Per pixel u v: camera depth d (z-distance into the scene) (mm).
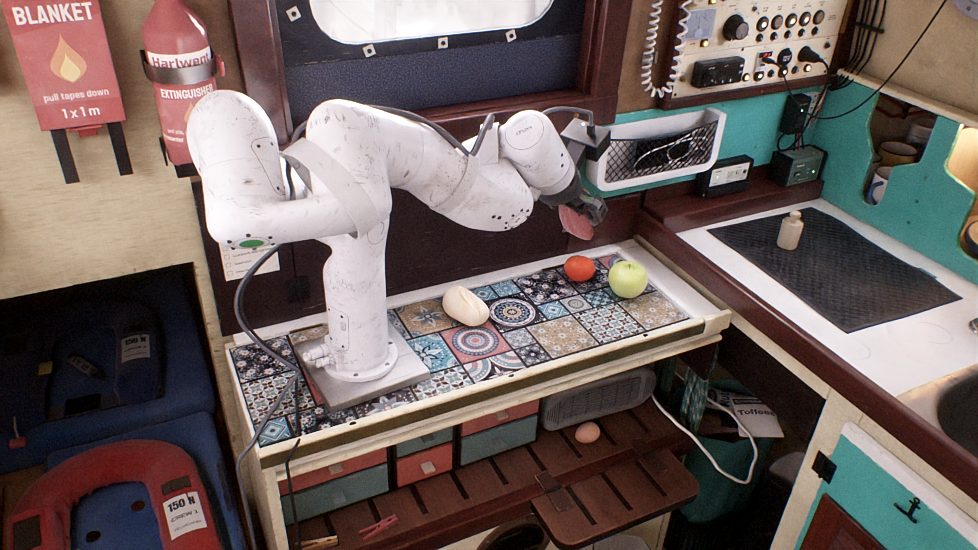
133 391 1645
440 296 1454
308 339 1321
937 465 1080
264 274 1289
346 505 1379
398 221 1352
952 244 1498
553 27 1347
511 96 1383
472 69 1319
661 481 1457
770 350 1371
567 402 1521
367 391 1190
